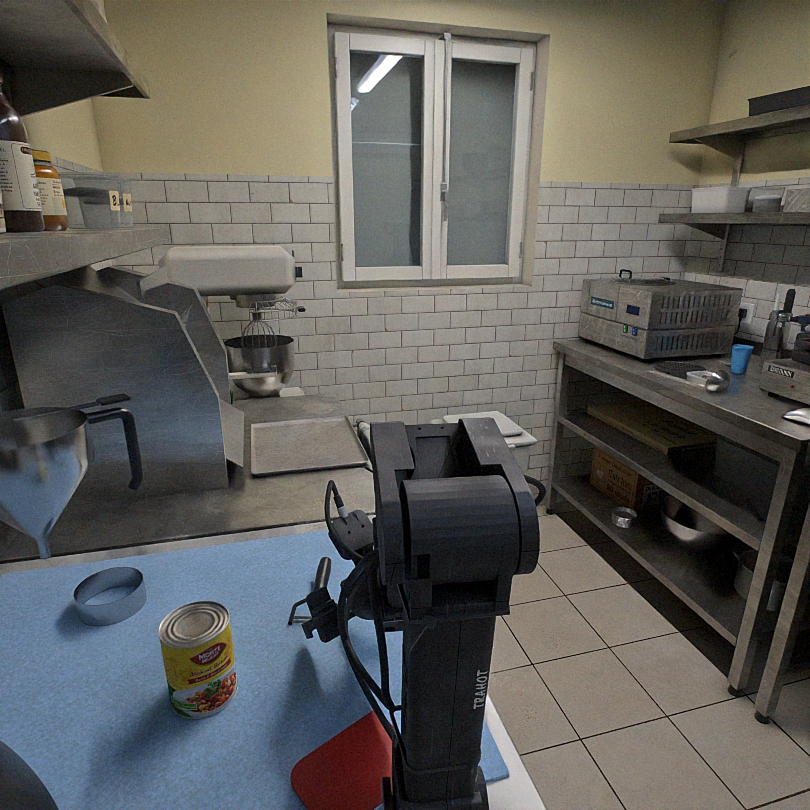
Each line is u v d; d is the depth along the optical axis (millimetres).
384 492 306
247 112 2021
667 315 2135
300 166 2124
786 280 2206
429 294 2418
